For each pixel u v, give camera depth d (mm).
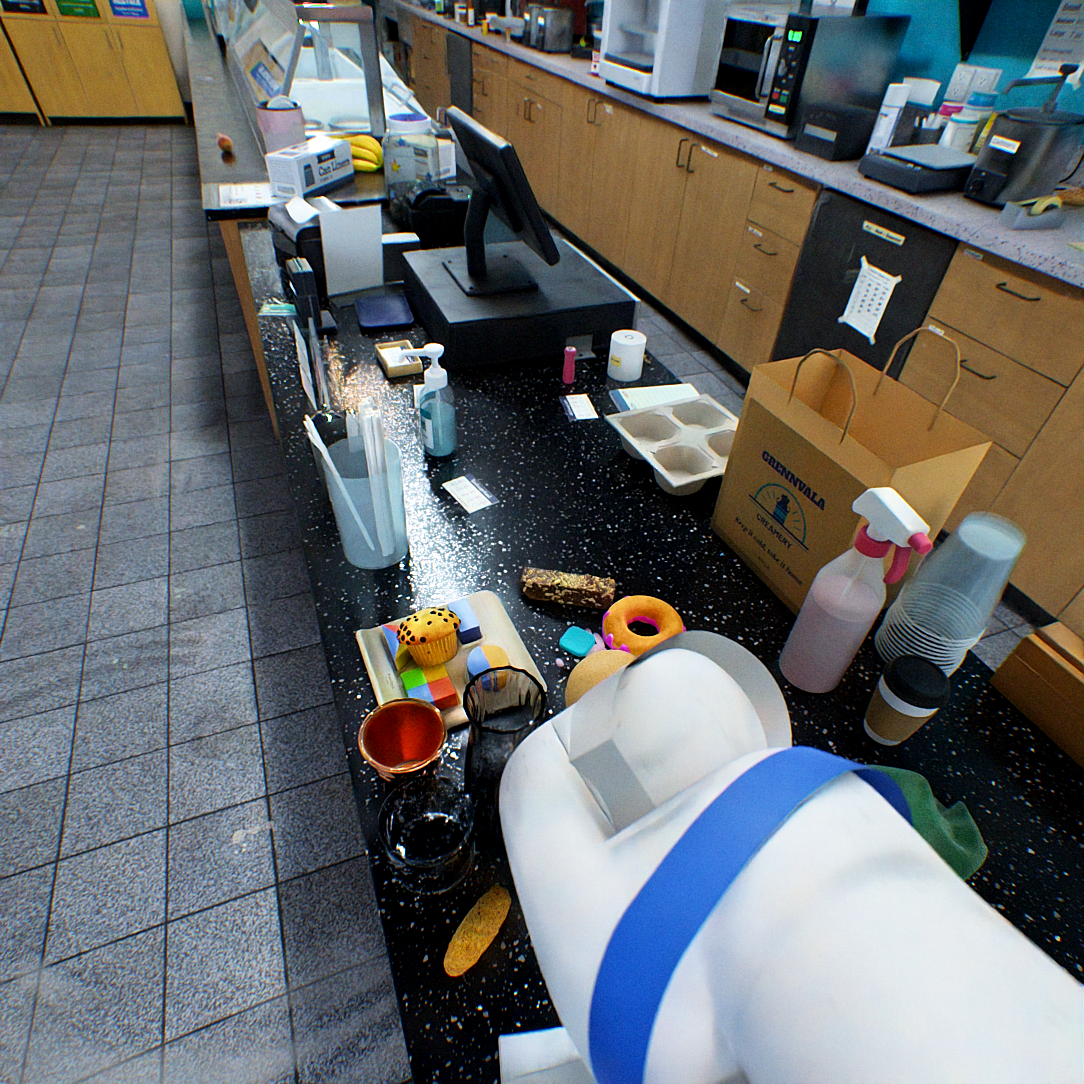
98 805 1467
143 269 3693
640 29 3032
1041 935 621
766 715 335
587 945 199
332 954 1271
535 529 1015
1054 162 1839
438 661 766
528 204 1229
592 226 3847
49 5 5474
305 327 1453
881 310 2160
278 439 2530
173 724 1621
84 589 1933
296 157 2004
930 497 768
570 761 284
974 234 1801
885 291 2130
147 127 6110
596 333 1430
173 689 1695
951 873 181
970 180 1949
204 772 1533
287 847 1416
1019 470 1853
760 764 221
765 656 851
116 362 2917
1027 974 144
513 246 1625
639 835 219
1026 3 2167
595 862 218
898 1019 140
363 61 2287
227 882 1359
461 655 817
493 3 5178
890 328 2144
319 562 946
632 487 1102
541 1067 523
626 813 268
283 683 1722
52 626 1828
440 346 1042
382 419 1224
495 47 4497
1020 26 2192
